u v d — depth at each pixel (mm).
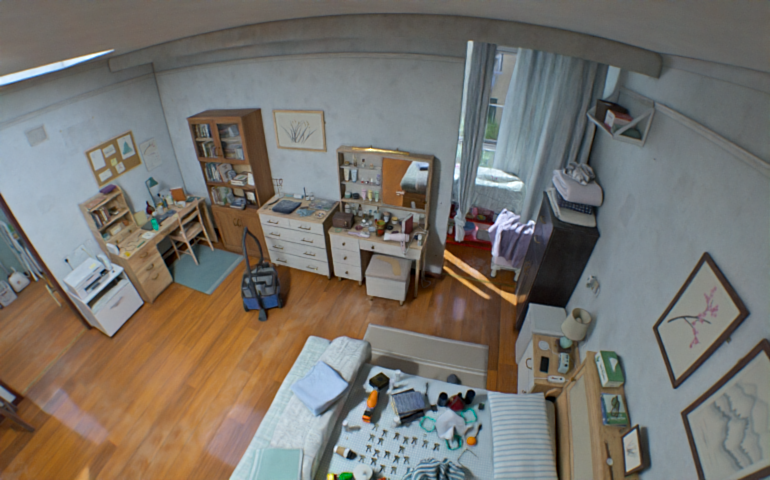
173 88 3198
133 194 3277
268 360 2816
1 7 234
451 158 2913
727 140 936
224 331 3048
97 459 1763
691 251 1169
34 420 1849
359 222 3398
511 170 4092
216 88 3075
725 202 962
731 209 924
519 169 4029
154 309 3194
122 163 3026
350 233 3222
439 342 3057
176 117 3445
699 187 1146
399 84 2630
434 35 1806
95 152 2641
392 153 2813
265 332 3083
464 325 3240
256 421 2314
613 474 1134
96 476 1654
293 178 3532
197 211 3717
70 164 2381
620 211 2008
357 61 2592
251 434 2216
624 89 1985
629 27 812
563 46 1620
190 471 1883
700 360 950
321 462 1668
